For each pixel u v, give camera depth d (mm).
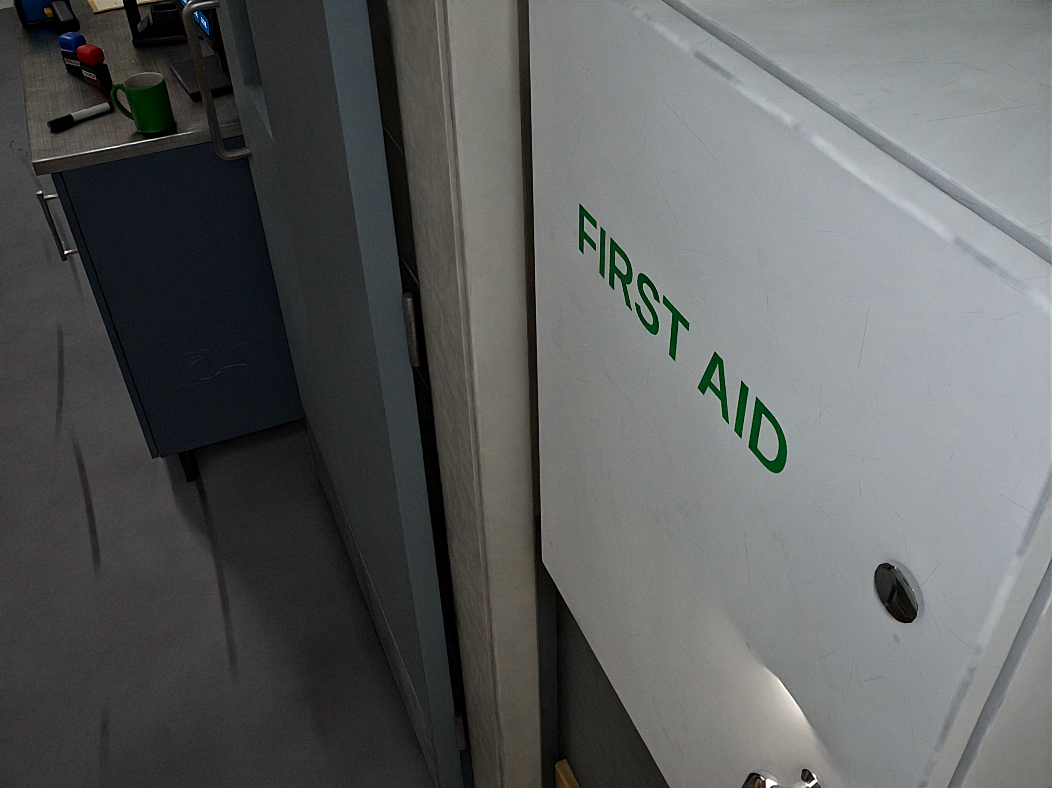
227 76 2245
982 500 303
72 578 2379
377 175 1092
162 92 2042
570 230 551
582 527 674
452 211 962
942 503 321
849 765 423
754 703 495
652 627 600
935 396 310
